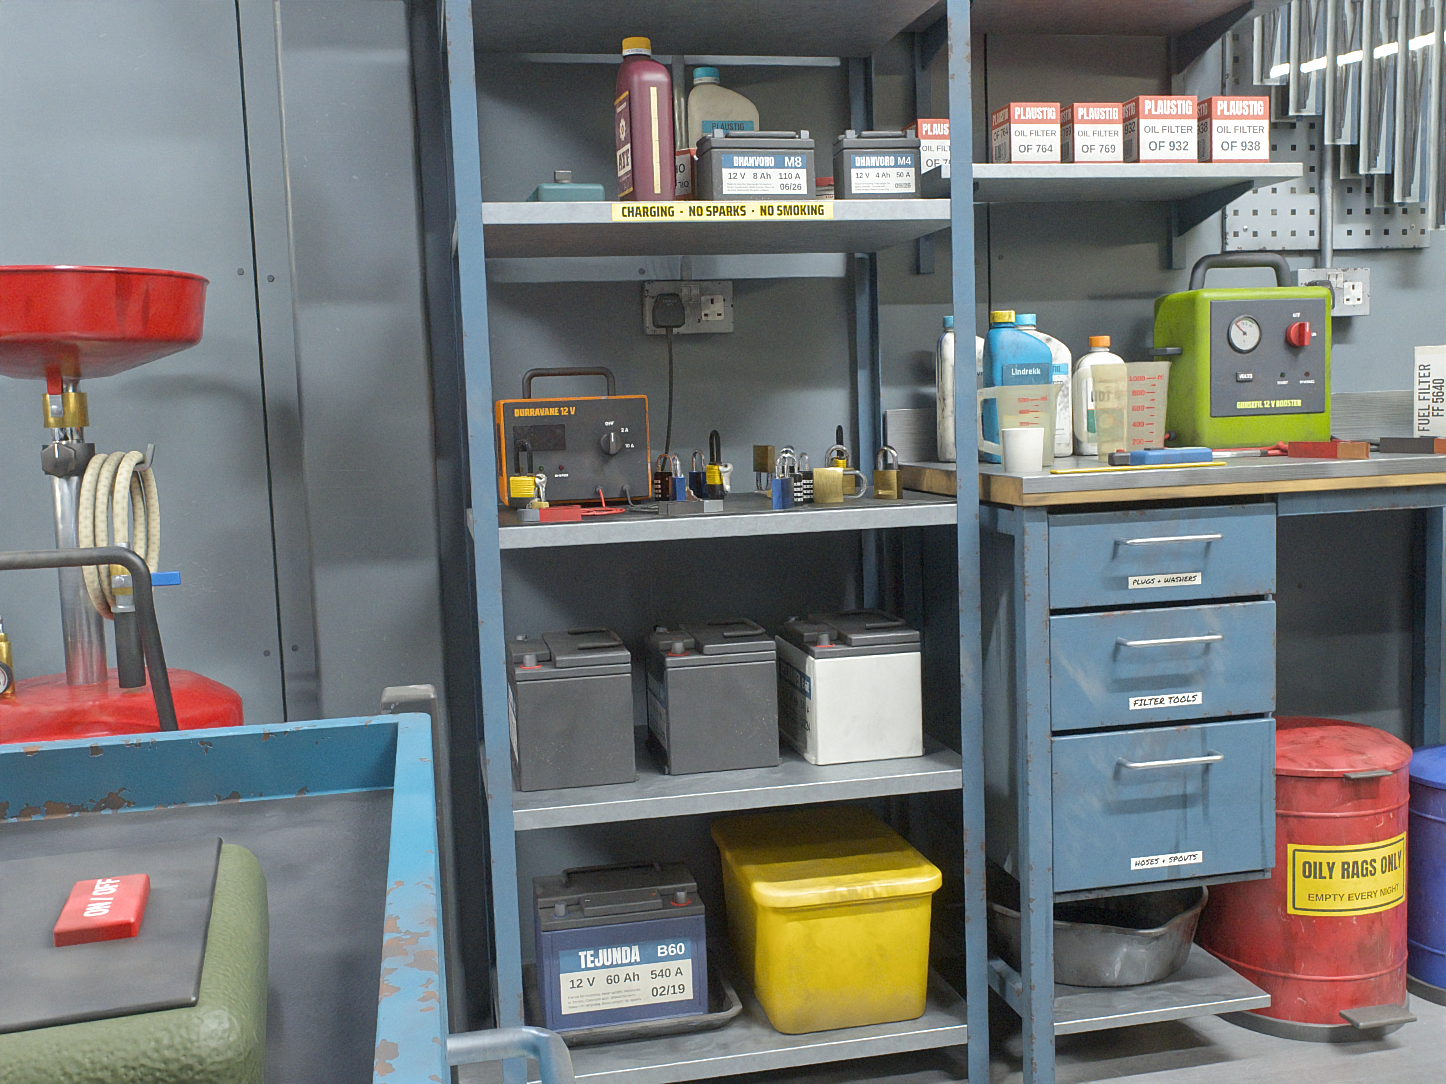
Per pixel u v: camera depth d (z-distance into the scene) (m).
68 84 2.157
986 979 2.075
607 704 2.014
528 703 1.991
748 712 2.076
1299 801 2.177
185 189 2.204
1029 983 2.002
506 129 2.295
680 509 1.931
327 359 2.154
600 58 2.315
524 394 2.170
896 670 2.098
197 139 2.201
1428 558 2.646
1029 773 1.967
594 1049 2.044
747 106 2.172
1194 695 2.014
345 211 2.140
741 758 2.080
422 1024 0.274
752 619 2.452
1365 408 2.640
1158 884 2.046
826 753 2.088
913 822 2.482
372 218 2.149
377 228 2.152
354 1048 0.324
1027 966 2.006
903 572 2.438
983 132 2.459
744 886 2.186
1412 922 2.357
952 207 1.960
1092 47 2.486
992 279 2.486
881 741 2.104
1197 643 2.008
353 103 2.129
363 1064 0.316
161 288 1.825
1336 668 2.695
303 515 2.284
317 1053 0.322
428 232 2.284
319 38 2.111
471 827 2.384
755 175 1.966
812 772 2.054
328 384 2.158
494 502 1.868
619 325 2.360
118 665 1.871
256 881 0.351
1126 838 2.012
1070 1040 2.239
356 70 2.126
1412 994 2.360
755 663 2.072
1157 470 1.949
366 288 2.157
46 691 1.899
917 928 2.079
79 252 2.181
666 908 2.104
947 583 2.331
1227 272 2.576
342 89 2.124
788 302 2.415
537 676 1.990
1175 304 2.391
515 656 2.043
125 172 2.184
